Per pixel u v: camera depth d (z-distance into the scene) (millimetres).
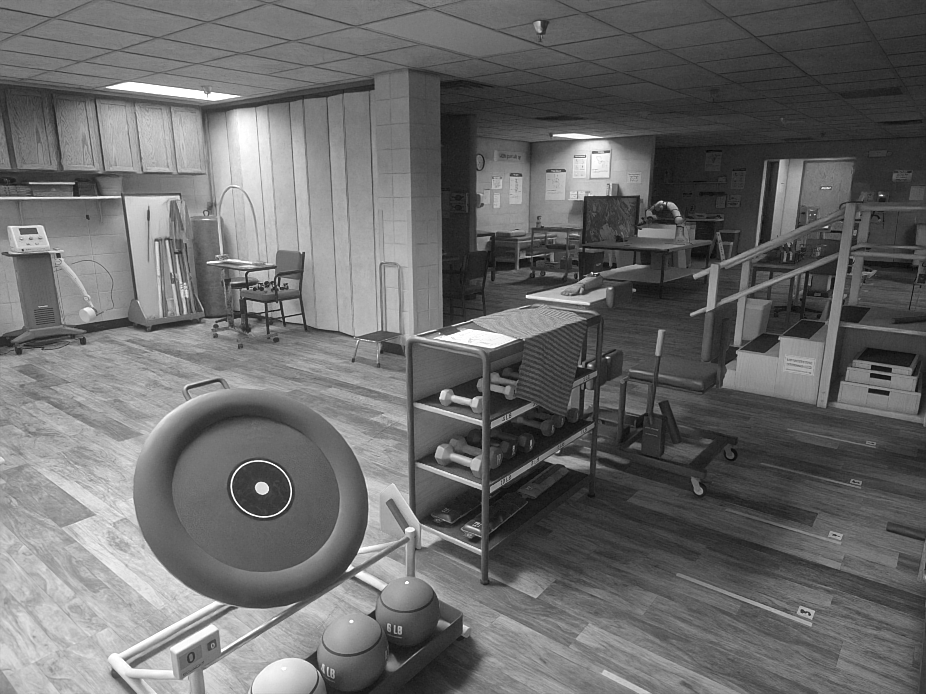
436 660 2021
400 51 4464
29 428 4002
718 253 13638
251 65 4952
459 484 2851
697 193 14348
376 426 4027
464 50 4433
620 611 2255
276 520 1943
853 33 3969
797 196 15152
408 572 2206
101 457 3565
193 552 1731
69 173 6345
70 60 4730
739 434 3886
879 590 2371
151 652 2058
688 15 3551
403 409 4339
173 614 2242
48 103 5855
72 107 6002
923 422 4057
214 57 4659
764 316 6245
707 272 4711
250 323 7162
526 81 5706
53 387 4837
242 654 2048
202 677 1584
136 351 5919
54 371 5267
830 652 2053
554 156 12538
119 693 1890
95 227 6611
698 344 6155
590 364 3427
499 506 2662
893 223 12157
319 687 1638
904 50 4458
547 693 1887
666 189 14772
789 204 15293
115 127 6327
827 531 2781
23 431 3952
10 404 4453
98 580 2439
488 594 2351
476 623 2193
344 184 6090
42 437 3856
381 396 4614
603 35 4014
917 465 3445
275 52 4488
